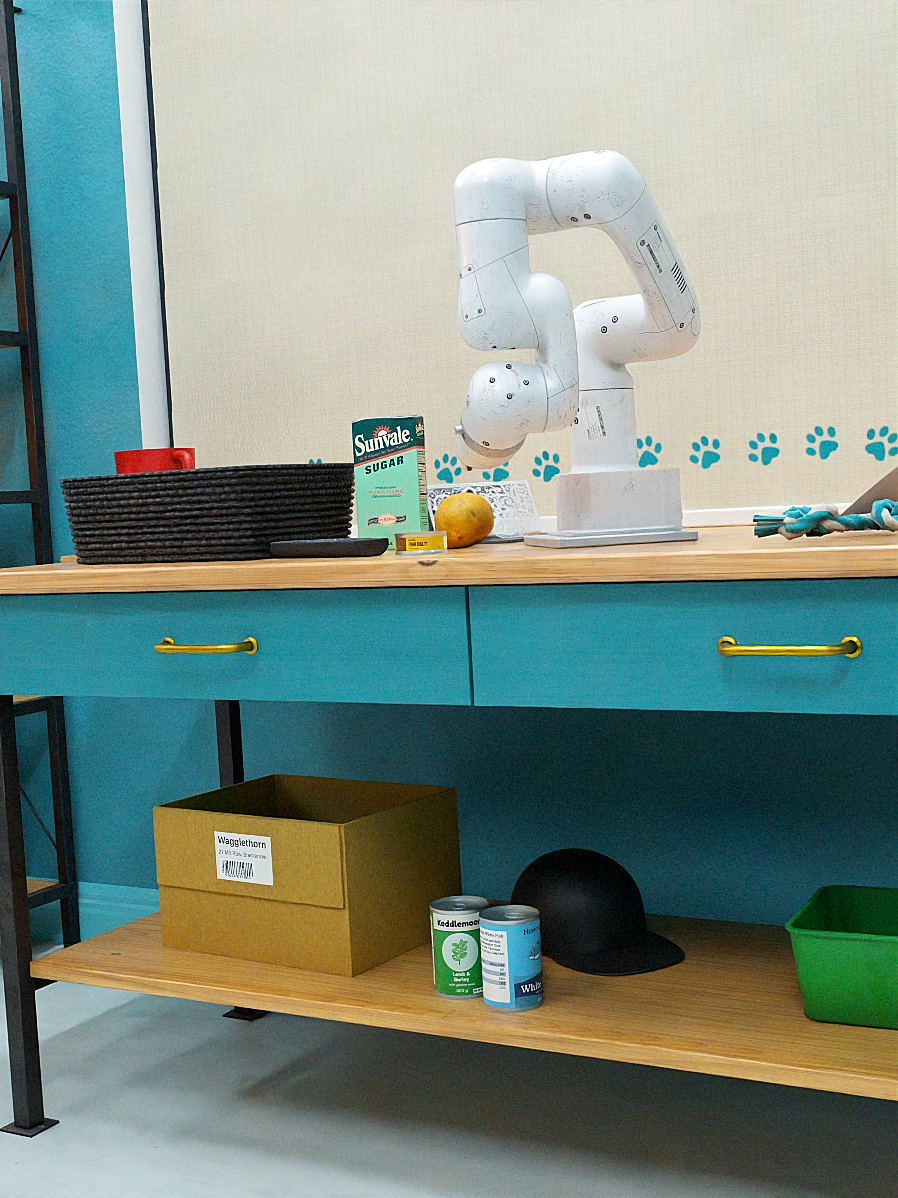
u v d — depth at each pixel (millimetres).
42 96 2995
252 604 1909
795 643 1580
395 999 1931
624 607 1668
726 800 2443
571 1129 2091
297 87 2779
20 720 3170
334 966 2043
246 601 1913
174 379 2966
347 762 2787
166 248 2950
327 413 2801
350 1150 2062
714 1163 1964
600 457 1885
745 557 1567
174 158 2925
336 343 2781
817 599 1565
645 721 2498
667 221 2461
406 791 2273
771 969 1968
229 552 2009
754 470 2425
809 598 1569
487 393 1699
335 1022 2568
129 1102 2270
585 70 2510
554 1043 1780
